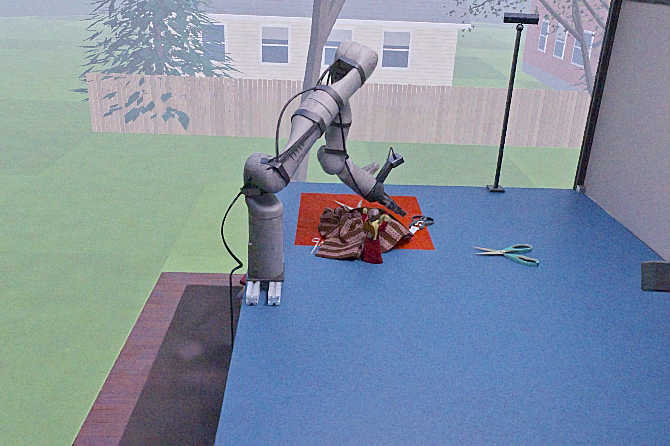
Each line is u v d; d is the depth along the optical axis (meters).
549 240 2.039
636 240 2.068
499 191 2.456
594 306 1.646
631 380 1.351
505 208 2.297
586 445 1.159
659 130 1.977
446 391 1.291
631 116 2.148
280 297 1.623
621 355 1.438
